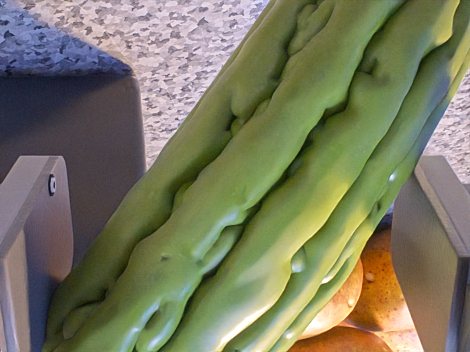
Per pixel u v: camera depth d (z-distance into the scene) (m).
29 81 0.230
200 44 0.230
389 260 0.366
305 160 0.110
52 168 0.123
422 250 0.116
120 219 0.117
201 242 0.109
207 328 0.110
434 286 0.109
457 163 0.330
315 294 0.120
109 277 0.115
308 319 0.121
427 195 0.114
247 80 0.112
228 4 0.214
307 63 0.109
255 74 0.112
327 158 0.108
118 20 0.215
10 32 0.215
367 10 0.109
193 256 0.109
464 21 0.115
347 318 0.383
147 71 0.240
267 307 0.112
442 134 0.303
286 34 0.114
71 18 0.212
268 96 0.112
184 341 0.110
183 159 0.113
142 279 0.111
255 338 0.114
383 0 0.110
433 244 0.110
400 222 0.131
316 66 0.109
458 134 0.304
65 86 0.231
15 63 0.229
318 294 0.120
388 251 0.369
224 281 0.109
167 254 0.110
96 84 0.232
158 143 0.285
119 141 0.224
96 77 0.234
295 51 0.113
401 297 0.360
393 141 0.113
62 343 0.116
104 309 0.112
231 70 0.115
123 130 0.226
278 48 0.113
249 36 0.123
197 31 0.224
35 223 0.112
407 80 0.110
